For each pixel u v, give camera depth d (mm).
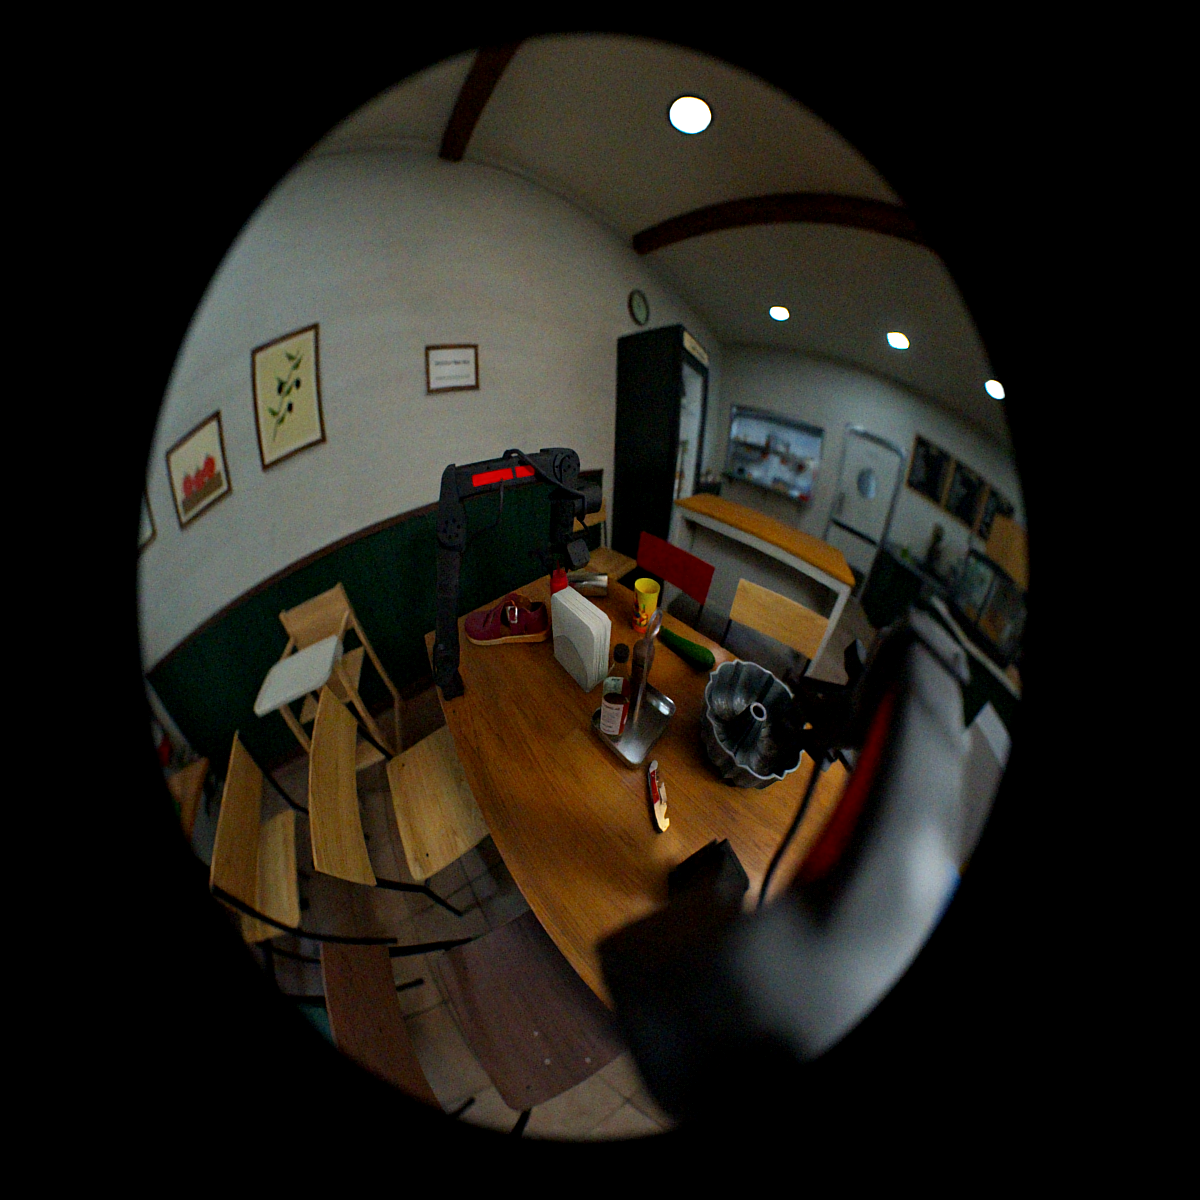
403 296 561
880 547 1642
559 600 543
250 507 345
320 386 469
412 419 863
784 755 334
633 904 220
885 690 63
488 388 1069
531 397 1261
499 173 420
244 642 380
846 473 1894
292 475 496
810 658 699
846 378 1409
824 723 158
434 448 998
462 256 629
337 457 652
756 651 1635
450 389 924
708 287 1499
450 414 989
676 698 530
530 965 237
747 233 659
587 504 500
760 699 458
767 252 726
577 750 439
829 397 1728
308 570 662
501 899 568
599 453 1798
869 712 97
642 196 658
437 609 420
